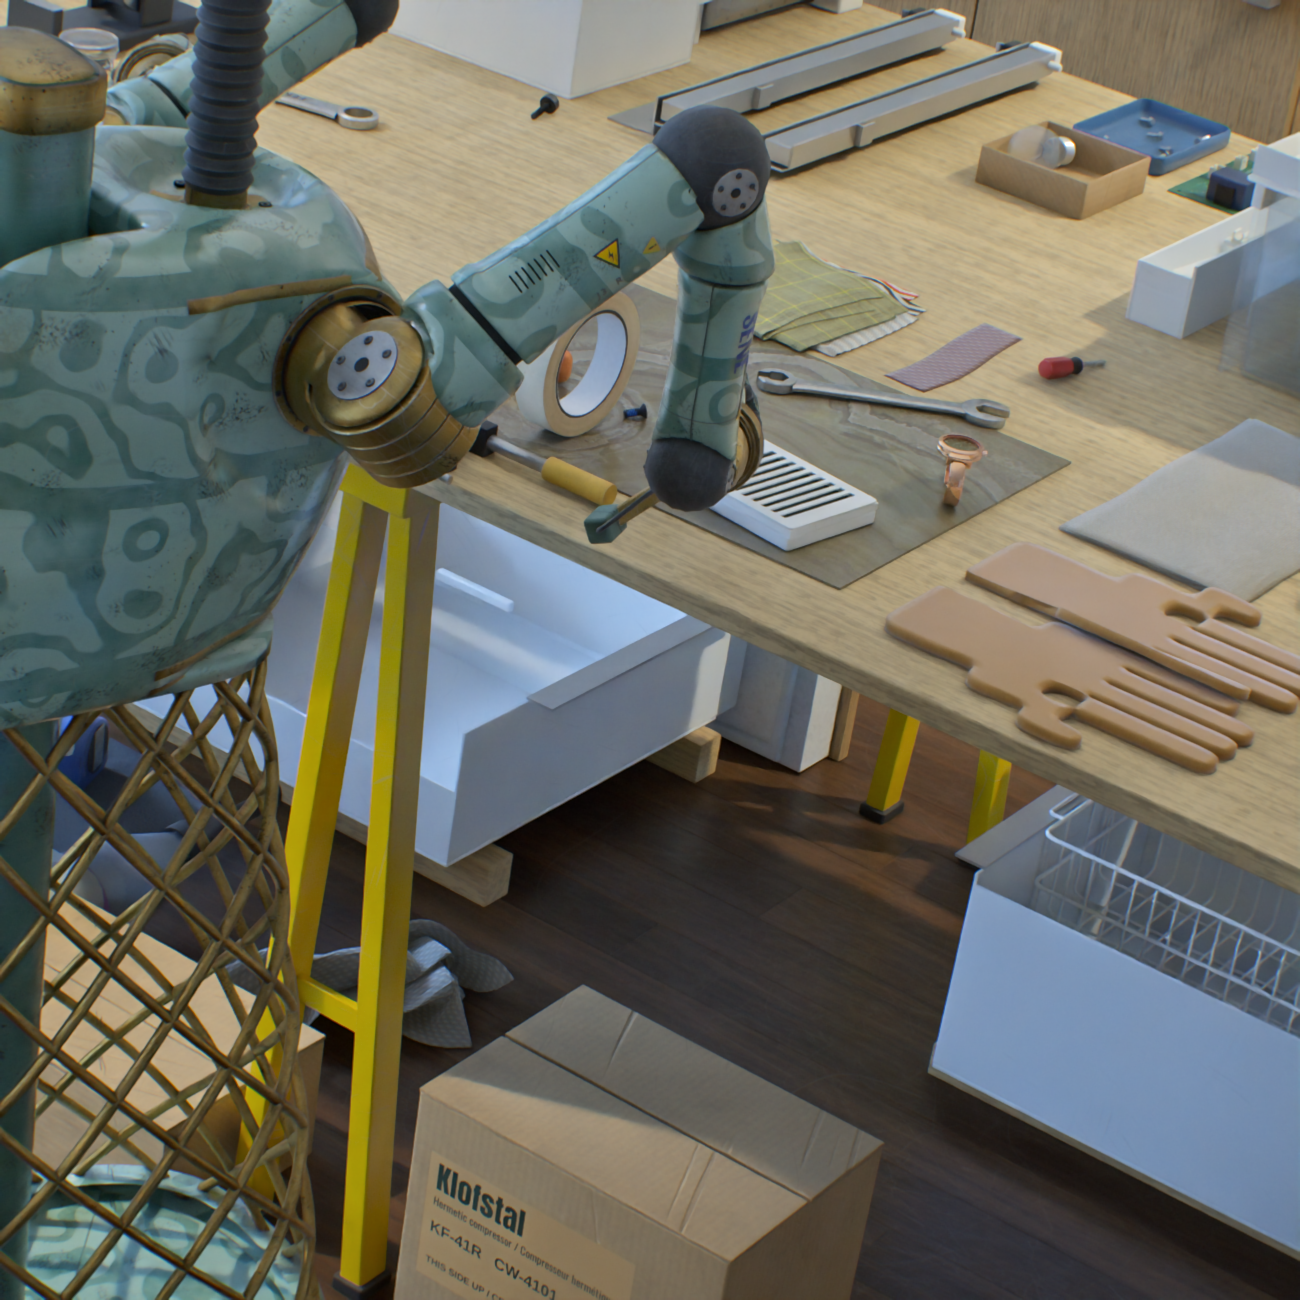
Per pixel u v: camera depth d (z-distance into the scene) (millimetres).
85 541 2035
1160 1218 3123
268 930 3337
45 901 2166
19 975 2252
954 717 2211
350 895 3412
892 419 2596
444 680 3709
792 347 2686
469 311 2026
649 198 2032
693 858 3563
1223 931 3431
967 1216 3087
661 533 2376
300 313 2062
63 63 2001
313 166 2899
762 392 2606
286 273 2051
